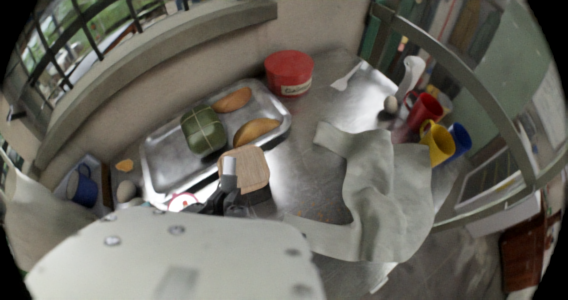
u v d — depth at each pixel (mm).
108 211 300
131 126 368
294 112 426
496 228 603
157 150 378
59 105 206
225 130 399
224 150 374
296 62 410
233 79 474
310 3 383
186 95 421
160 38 245
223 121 412
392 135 394
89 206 267
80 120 209
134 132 387
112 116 307
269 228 73
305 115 421
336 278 256
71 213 169
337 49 576
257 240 60
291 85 410
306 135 394
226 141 367
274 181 345
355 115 422
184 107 445
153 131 384
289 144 384
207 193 334
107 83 217
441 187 323
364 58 1611
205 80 423
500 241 725
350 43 603
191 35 269
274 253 53
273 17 331
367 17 507
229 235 61
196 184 342
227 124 407
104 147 339
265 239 62
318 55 550
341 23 495
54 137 162
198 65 377
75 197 218
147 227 53
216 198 123
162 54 261
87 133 273
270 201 327
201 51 352
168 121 396
